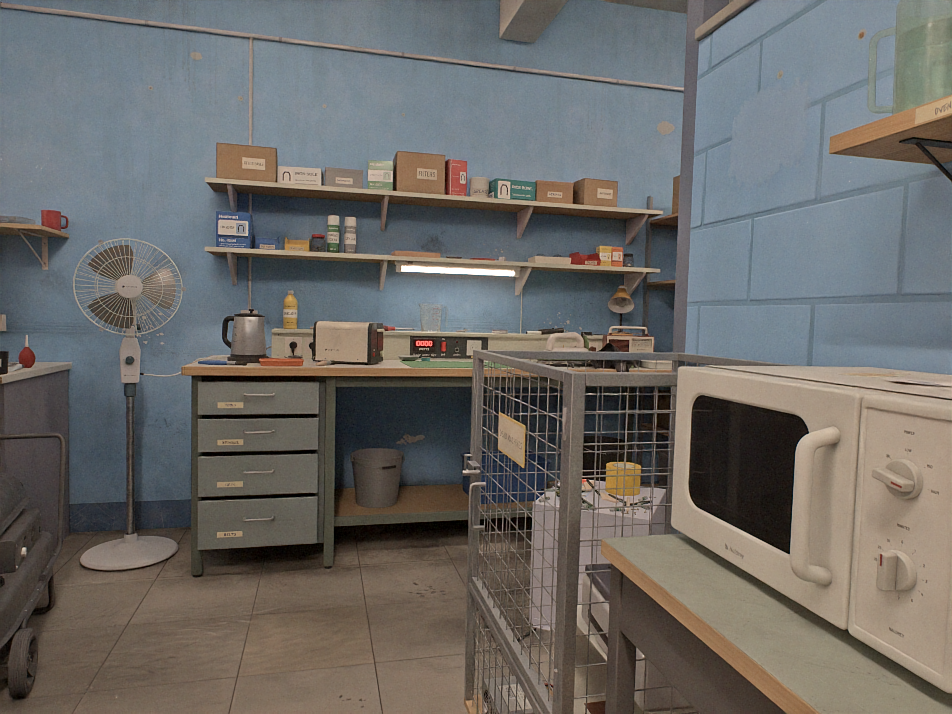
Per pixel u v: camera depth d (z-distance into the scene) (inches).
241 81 123.62
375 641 83.81
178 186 122.10
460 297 136.41
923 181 41.43
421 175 124.27
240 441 101.74
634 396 147.50
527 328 140.38
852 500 24.96
